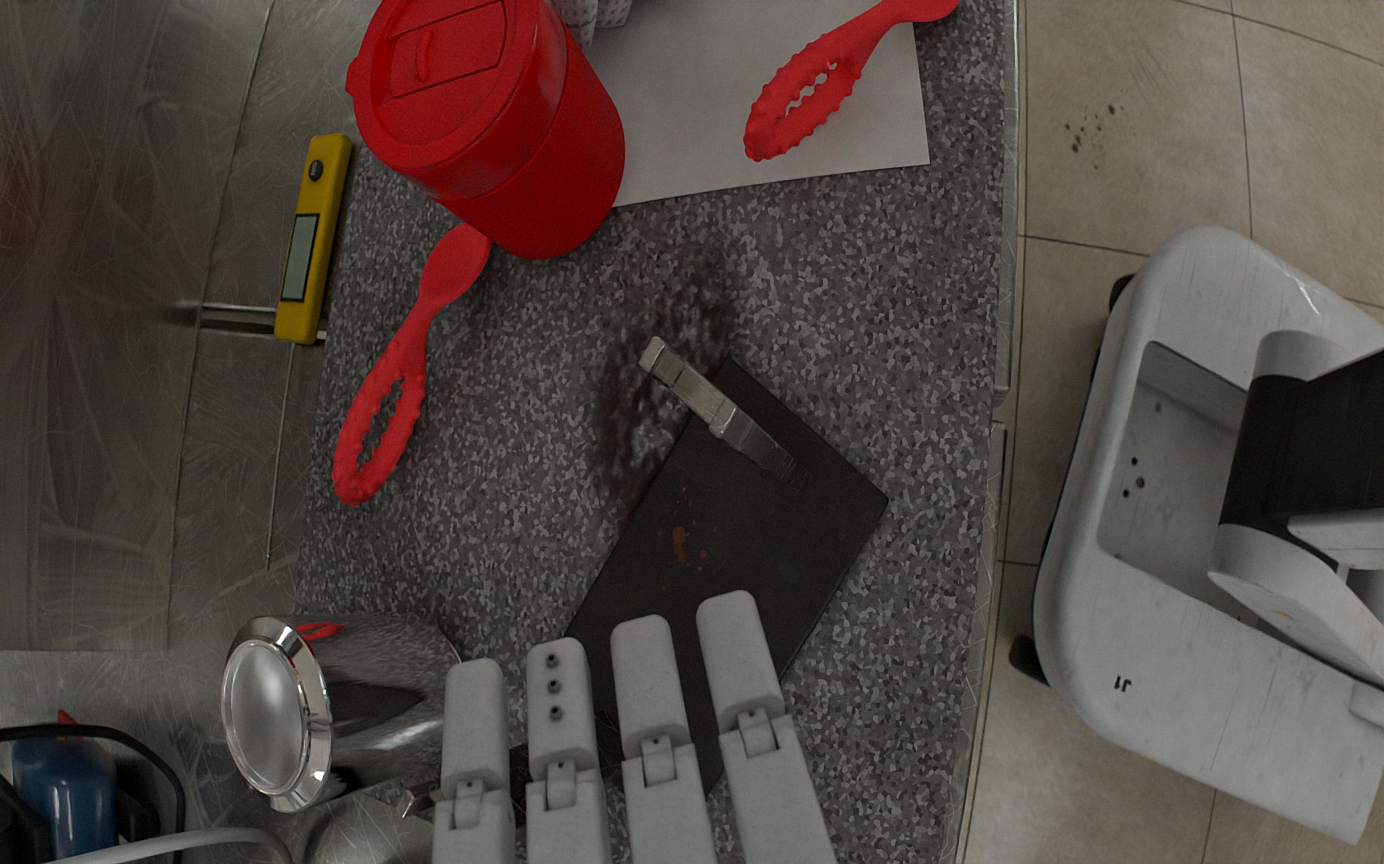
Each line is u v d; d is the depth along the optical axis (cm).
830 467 35.6
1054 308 122.8
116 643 42.4
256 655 28.3
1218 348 81.4
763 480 36.2
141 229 42.8
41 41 31.8
